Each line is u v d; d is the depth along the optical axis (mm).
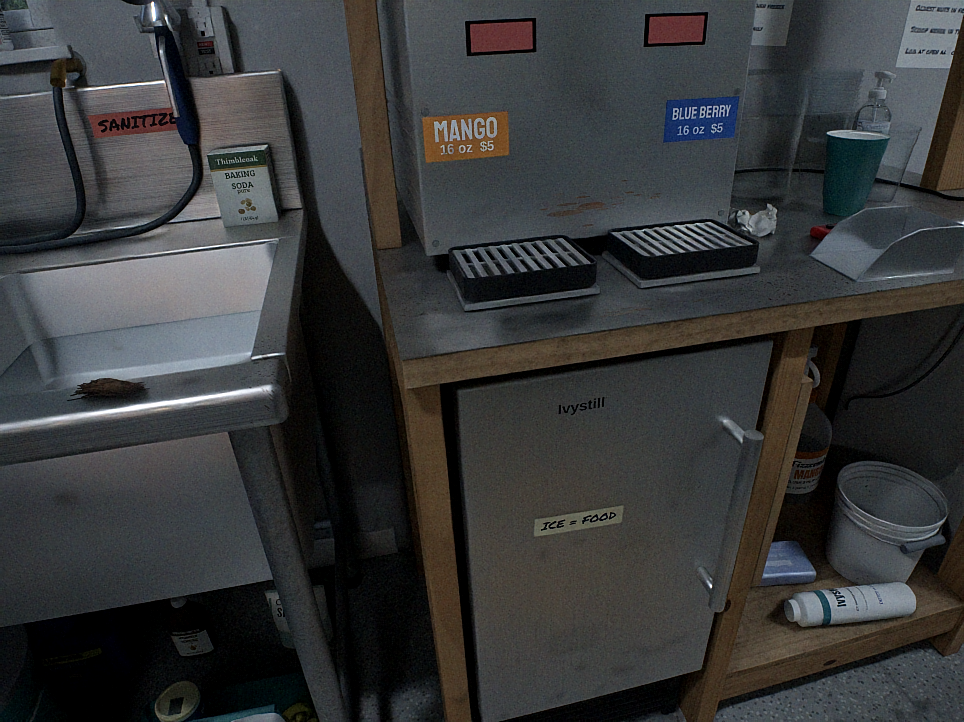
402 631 1361
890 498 1271
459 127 697
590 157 747
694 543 855
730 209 896
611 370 682
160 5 858
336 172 1113
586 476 748
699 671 1067
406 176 888
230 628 1383
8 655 905
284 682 1153
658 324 644
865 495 1293
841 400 1537
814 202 1017
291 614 718
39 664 975
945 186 1055
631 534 816
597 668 947
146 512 635
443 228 749
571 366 682
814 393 1344
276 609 1281
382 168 836
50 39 991
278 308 694
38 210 986
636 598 885
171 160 998
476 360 616
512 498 739
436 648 891
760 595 1210
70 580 654
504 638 861
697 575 878
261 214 1007
